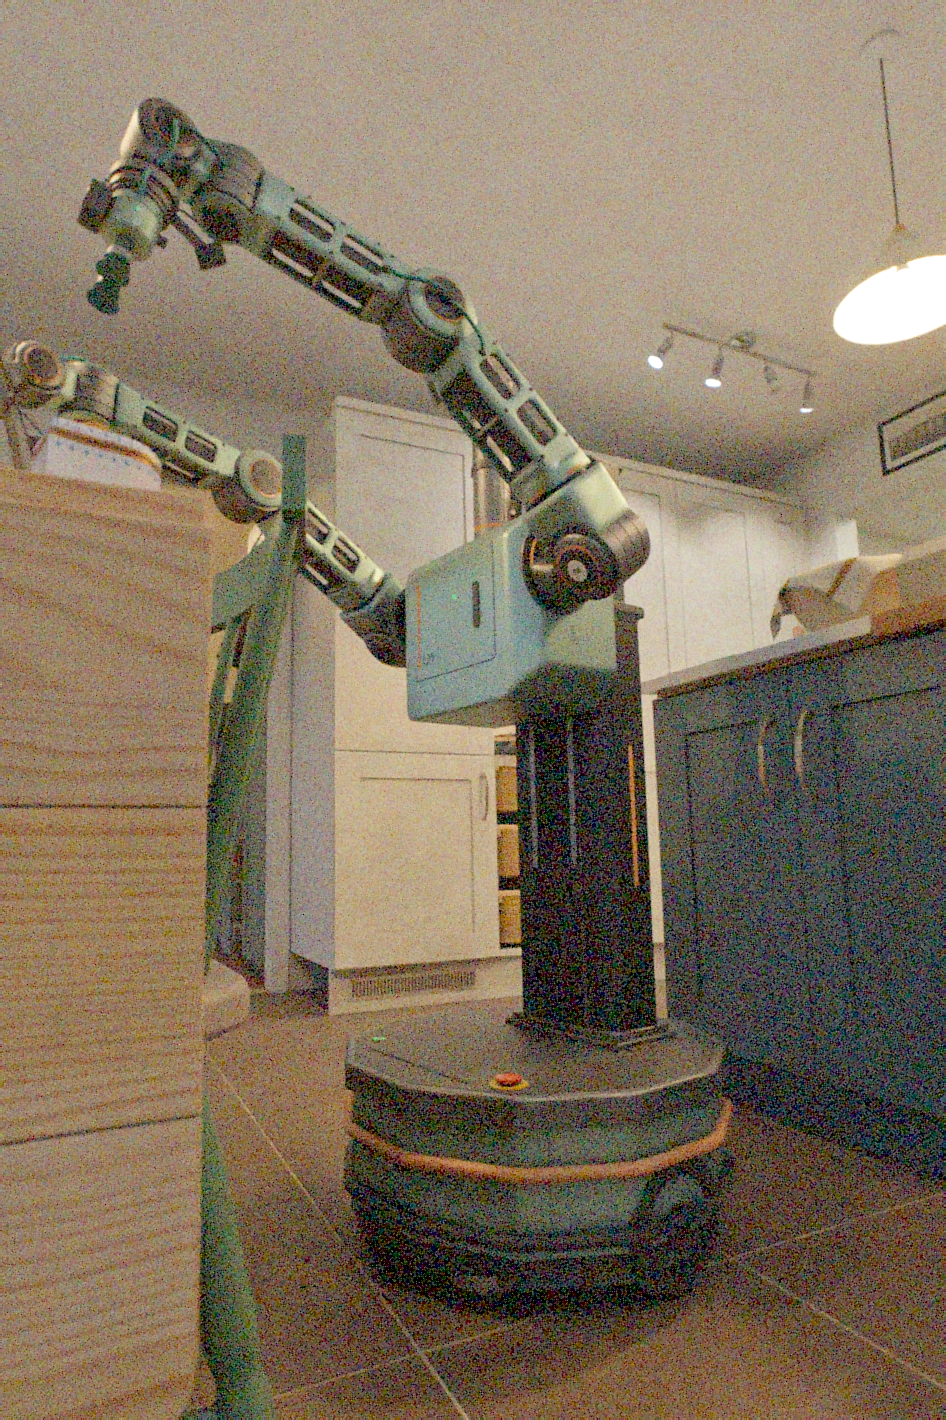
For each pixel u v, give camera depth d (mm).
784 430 3746
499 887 3500
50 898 381
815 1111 1546
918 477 3392
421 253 2576
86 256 2553
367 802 2795
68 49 1888
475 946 2888
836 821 1456
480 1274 951
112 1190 376
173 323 2895
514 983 2989
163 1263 381
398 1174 1023
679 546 3540
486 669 1156
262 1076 1982
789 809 1553
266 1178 1367
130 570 416
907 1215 1189
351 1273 1057
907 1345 886
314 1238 1153
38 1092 369
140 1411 369
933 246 1726
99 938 388
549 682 1137
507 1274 943
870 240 2547
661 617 3453
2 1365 350
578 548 1028
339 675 2804
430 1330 929
